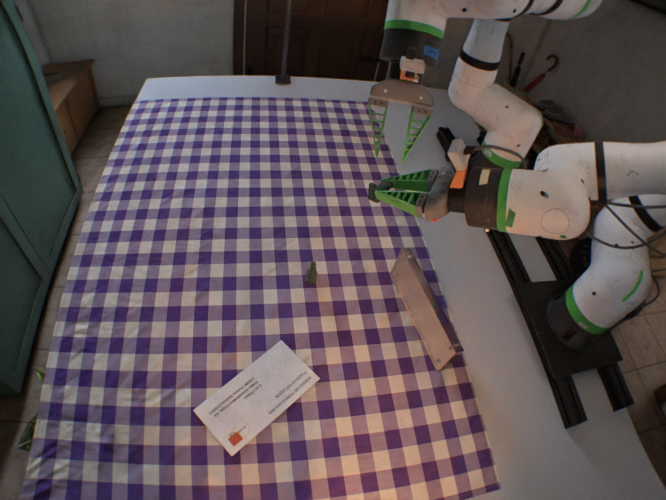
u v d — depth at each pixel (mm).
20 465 1113
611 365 766
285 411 668
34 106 1327
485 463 644
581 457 660
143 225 883
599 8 1924
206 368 695
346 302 832
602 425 709
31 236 1383
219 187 996
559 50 2356
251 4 2230
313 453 627
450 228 1023
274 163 1085
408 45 562
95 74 2356
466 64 968
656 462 1443
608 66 1940
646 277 604
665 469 1426
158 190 961
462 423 692
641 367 1785
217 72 2564
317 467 613
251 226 928
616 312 660
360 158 1154
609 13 1860
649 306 2091
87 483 519
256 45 2444
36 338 1439
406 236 978
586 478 631
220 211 944
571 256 1744
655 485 630
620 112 1908
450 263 945
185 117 1181
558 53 2372
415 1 531
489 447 665
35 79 1298
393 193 672
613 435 695
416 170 1161
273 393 683
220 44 2392
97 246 825
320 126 1235
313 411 676
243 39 2391
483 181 560
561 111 2241
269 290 823
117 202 917
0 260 1160
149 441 591
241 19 2260
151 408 628
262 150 1116
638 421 1573
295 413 669
